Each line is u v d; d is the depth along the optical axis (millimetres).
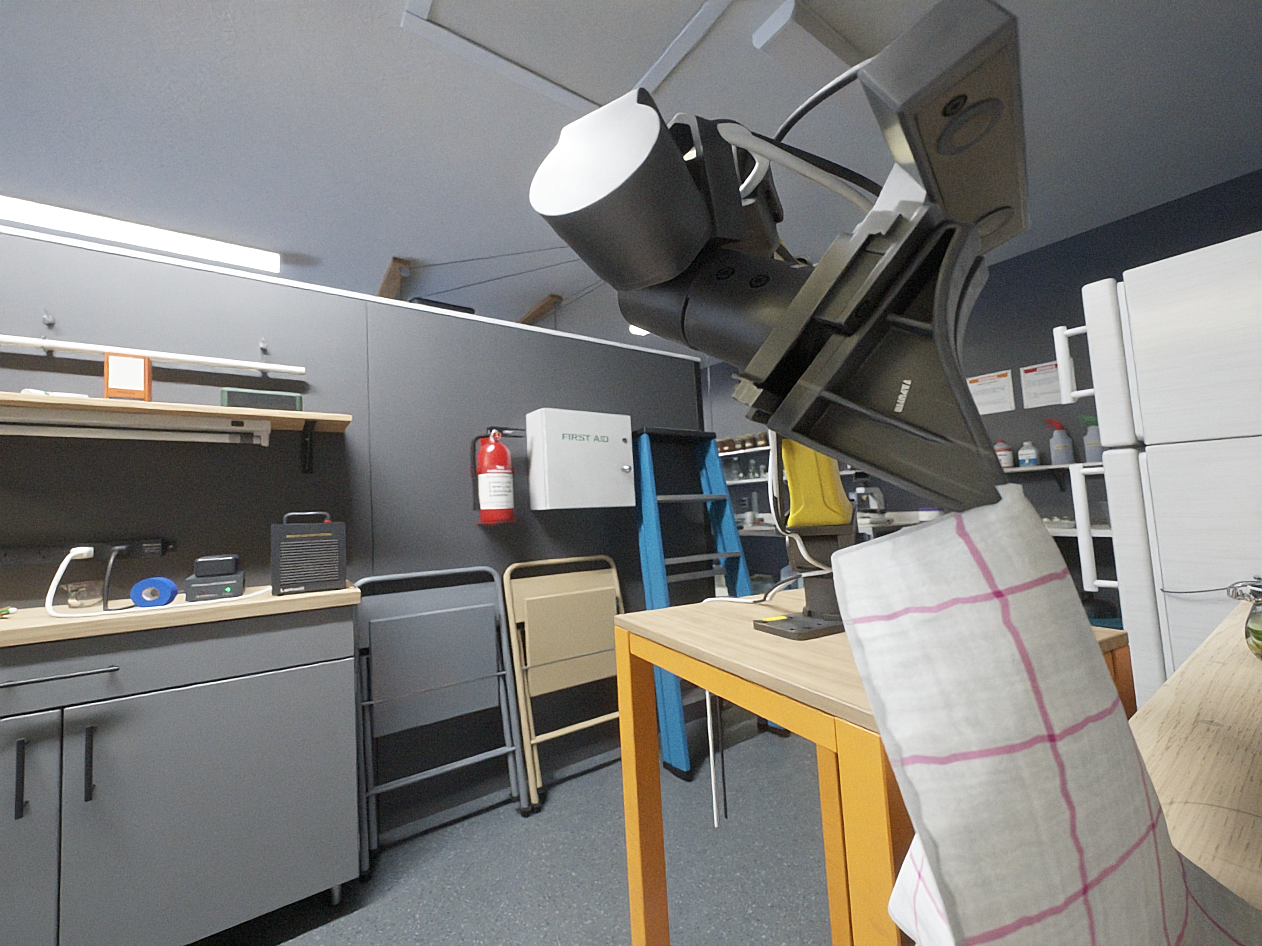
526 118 1730
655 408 2118
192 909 974
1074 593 158
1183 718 370
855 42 1487
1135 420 1003
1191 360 933
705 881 1192
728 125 207
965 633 152
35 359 1121
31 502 1098
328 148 1837
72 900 888
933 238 164
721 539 2097
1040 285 2766
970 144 158
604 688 1861
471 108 1679
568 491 1688
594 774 1691
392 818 1435
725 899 1135
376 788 1308
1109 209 2417
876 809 332
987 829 136
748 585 1994
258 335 1358
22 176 1925
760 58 1529
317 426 1339
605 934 1053
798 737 1904
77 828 899
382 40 1428
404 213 2248
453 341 1657
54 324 1142
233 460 1303
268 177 1980
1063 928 134
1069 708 147
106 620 934
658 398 2133
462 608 1518
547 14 1367
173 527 1226
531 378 1805
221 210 2179
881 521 3213
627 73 1562
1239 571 889
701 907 1115
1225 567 902
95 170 1907
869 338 181
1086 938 137
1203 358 921
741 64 1548
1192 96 1738
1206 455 919
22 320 1115
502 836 1384
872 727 333
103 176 1941
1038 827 137
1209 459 916
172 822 969
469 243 2516
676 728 1668
